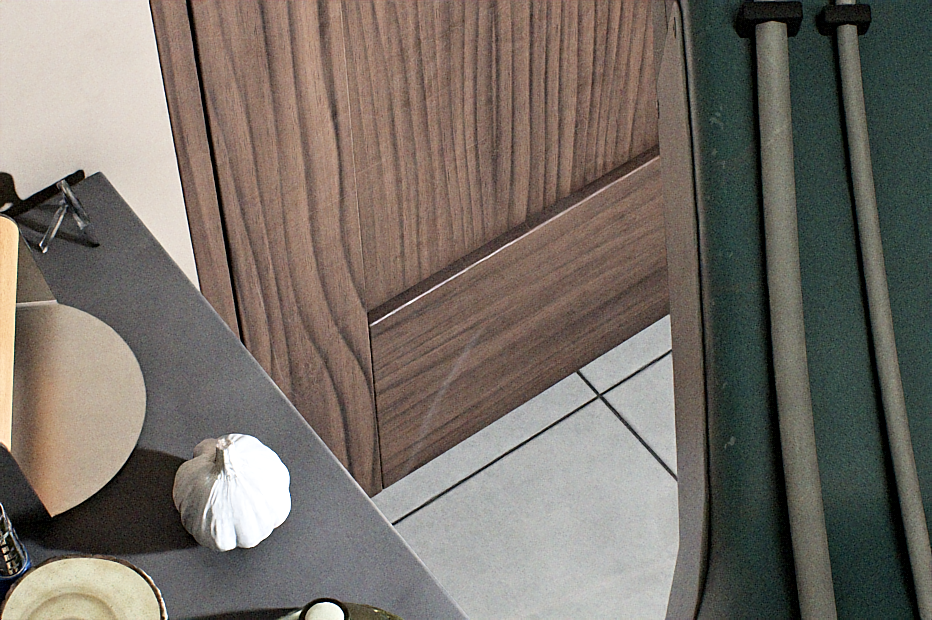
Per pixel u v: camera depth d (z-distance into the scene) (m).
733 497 0.411
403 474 1.724
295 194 1.398
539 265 1.638
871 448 0.413
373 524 1.109
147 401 1.156
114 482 1.127
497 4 1.412
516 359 1.711
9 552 0.964
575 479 1.736
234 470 1.074
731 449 0.414
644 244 1.712
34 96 1.192
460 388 1.688
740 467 0.413
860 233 0.422
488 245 1.593
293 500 1.119
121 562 0.914
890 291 0.422
